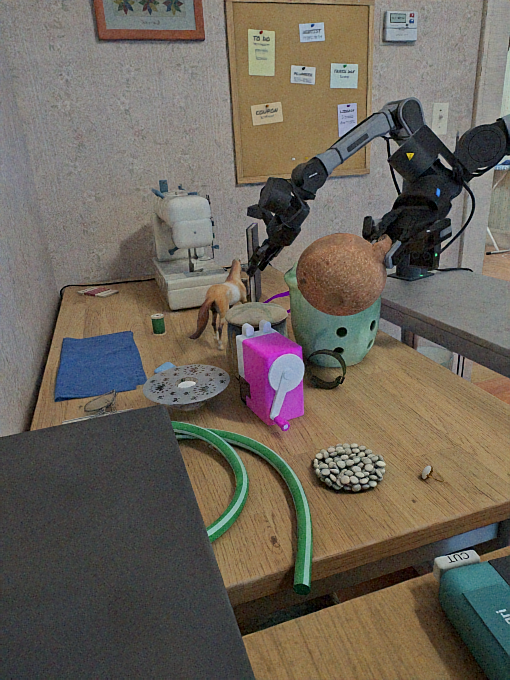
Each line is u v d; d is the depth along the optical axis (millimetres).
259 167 1666
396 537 489
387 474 578
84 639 117
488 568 375
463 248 2027
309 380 796
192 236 1182
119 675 108
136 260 1656
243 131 1610
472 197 757
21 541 149
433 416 695
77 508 162
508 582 362
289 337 1024
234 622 120
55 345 1060
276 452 634
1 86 1174
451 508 518
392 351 923
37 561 141
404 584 415
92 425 213
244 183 1681
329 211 1814
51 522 156
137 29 1420
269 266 1678
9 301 874
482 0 1725
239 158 1630
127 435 204
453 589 364
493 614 338
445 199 687
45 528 154
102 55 1428
